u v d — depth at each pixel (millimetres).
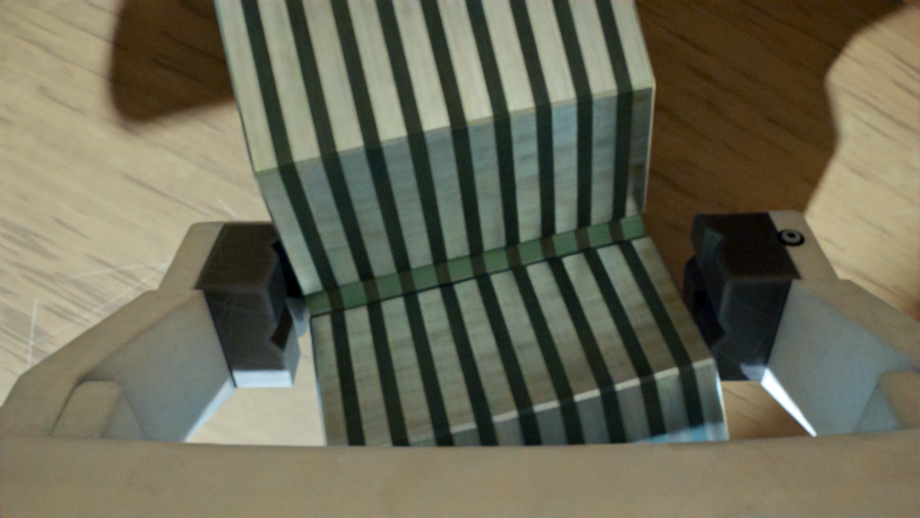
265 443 130
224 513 55
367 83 88
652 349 95
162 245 128
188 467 59
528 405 92
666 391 92
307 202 93
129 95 126
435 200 97
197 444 63
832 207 135
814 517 52
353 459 60
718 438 93
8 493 57
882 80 134
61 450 61
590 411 92
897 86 135
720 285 91
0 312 127
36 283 127
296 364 105
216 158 128
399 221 98
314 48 88
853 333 80
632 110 93
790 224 96
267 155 88
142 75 126
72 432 72
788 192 134
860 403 82
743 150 133
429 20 88
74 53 125
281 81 88
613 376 93
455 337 100
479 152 93
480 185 97
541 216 103
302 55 88
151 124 127
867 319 80
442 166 93
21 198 126
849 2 133
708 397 93
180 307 89
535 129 92
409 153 91
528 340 98
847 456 56
